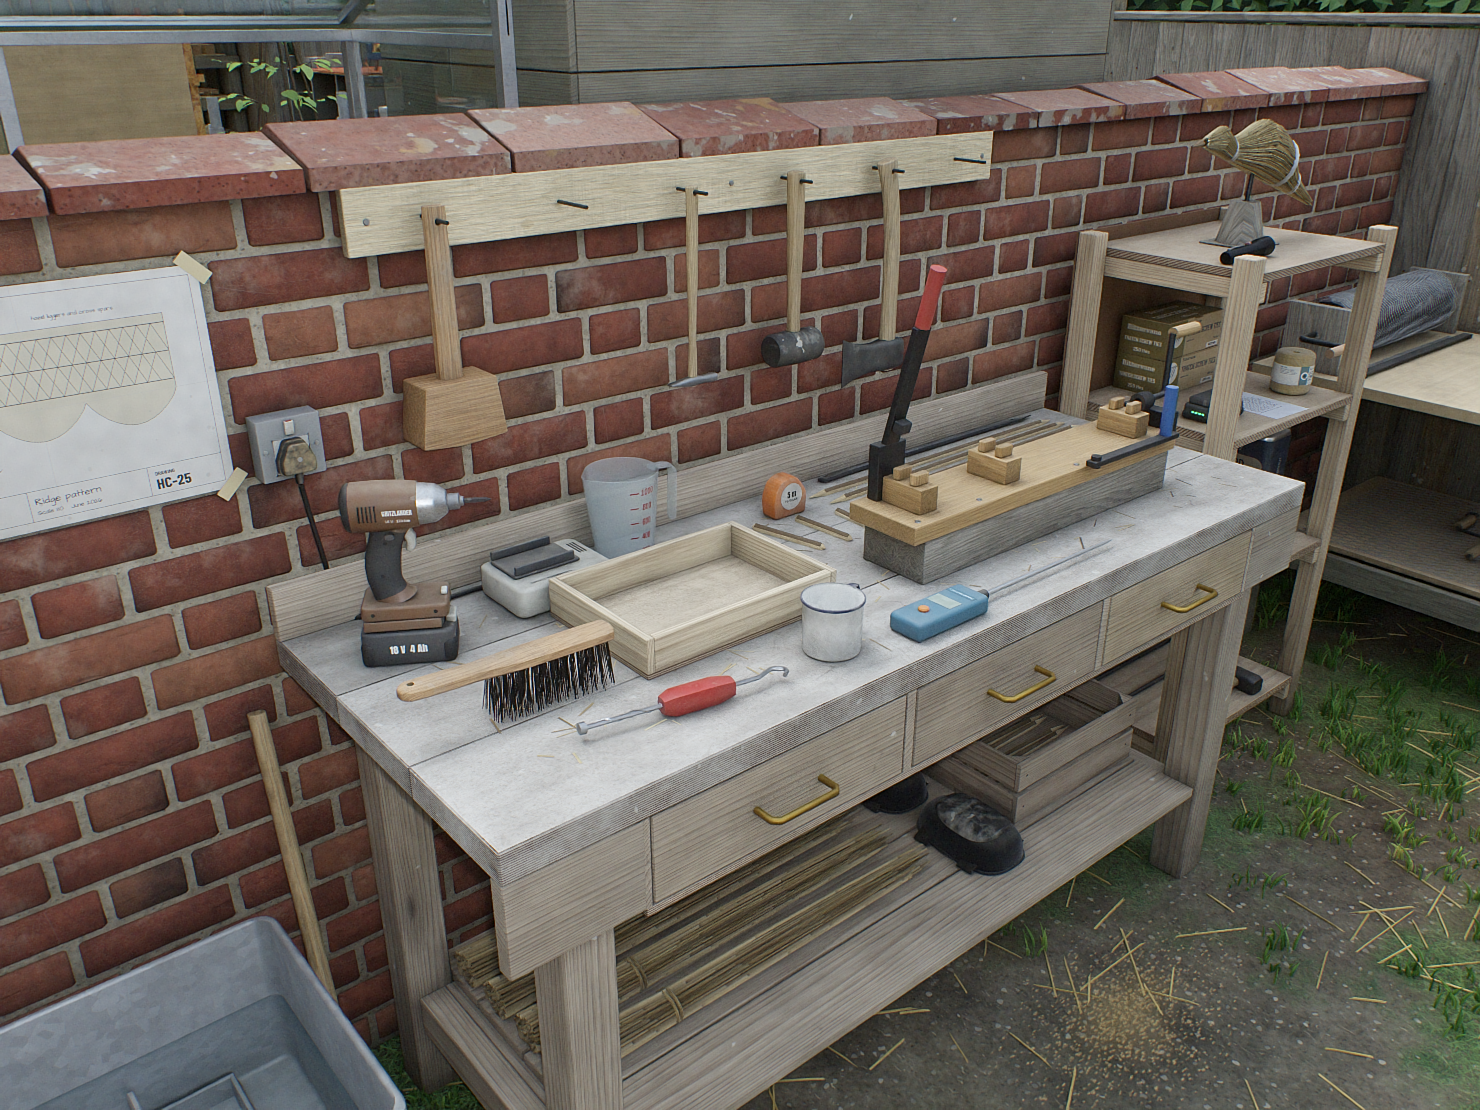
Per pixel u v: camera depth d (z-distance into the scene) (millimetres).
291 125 1643
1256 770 2925
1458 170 3491
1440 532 3395
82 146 1489
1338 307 3102
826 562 1937
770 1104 2032
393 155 1640
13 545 1497
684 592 1818
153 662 1658
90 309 1464
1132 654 2043
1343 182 3413
